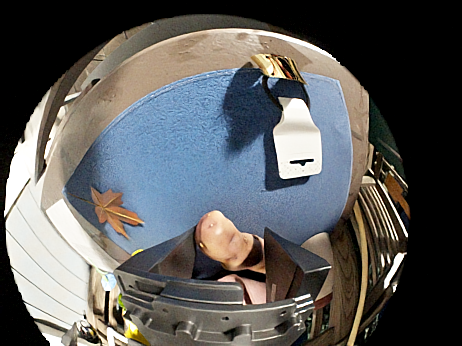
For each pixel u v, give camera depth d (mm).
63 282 284
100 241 189
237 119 67
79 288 400
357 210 203
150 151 83
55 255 291
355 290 172
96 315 369
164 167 93
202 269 234
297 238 161
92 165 83
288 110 51
